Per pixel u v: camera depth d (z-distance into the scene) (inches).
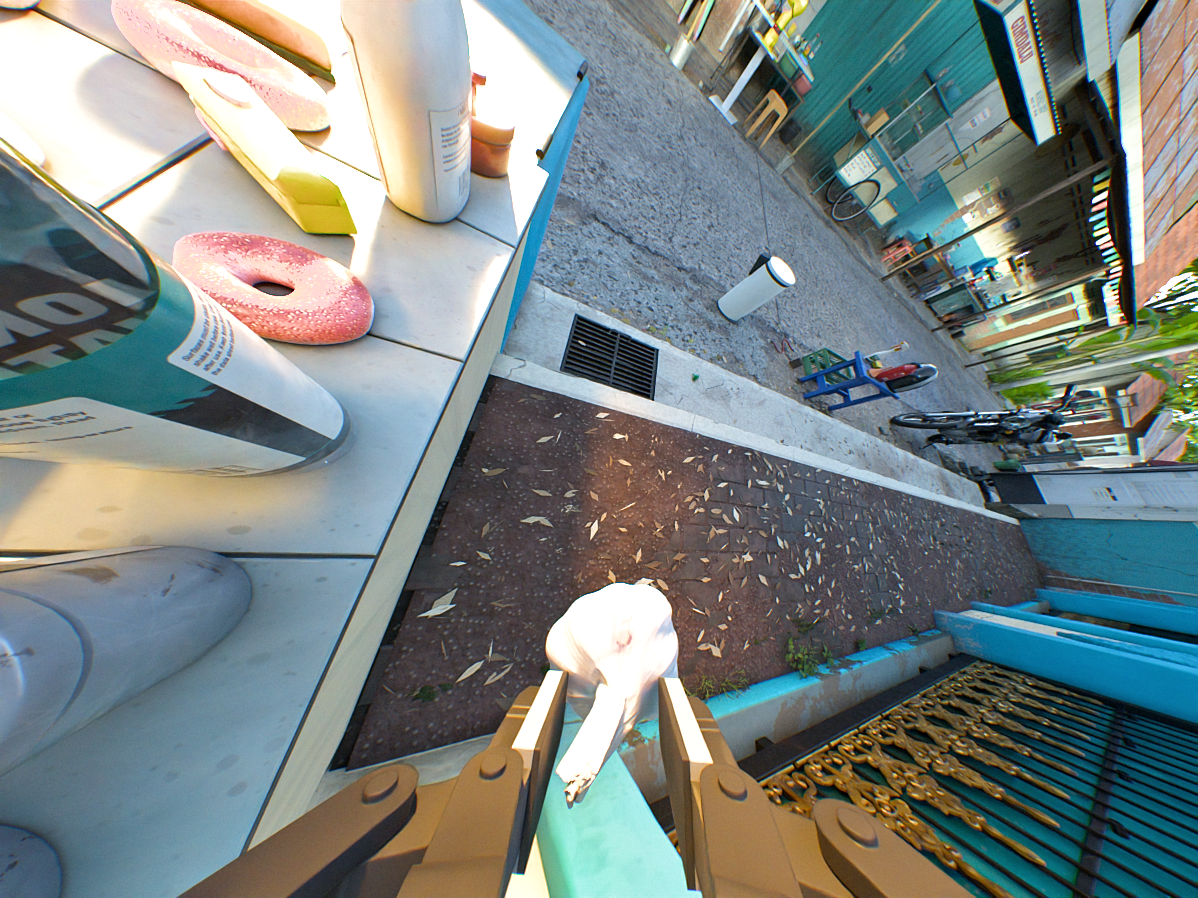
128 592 3.68
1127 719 35.25
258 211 7.32
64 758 4.17
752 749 25.24
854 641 40.68
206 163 7.08
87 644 3.10
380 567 9.25
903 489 68.57
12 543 4.45
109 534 4.89
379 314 8.02
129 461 3.30
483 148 10.49
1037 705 35.93
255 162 6.38
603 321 44.87
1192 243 265.93
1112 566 108.11
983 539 90.97
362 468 6.84
